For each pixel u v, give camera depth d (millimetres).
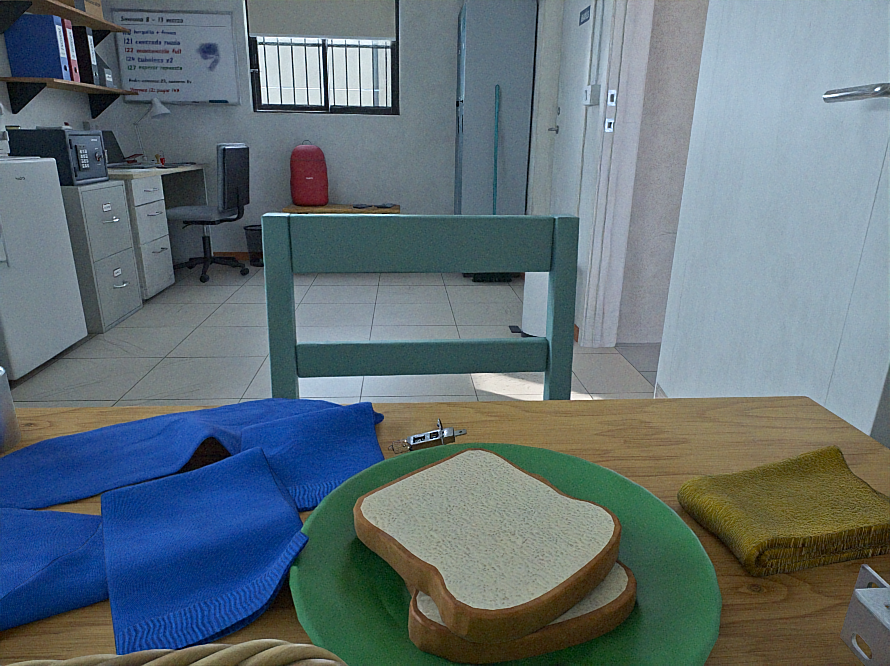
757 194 1194
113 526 294
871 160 840
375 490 287
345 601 242
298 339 2866
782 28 1112
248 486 333
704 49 1519
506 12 3682
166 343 2774
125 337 2844
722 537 298
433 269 717
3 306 2150
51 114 3476
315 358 721
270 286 687
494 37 3723
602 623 233
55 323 2476
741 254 1259
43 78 3008
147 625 240
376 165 4510
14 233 2213
